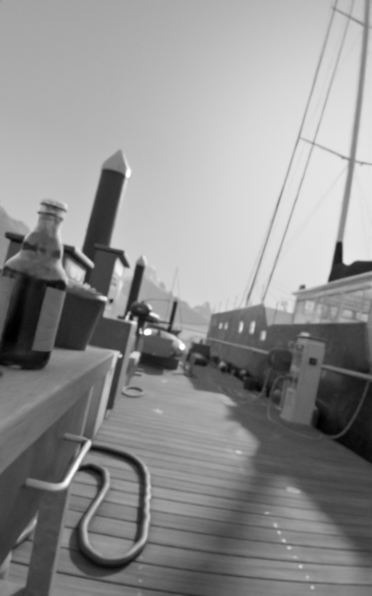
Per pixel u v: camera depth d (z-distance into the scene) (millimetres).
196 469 2472
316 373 4979
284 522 1911
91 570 1210
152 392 4992
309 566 1501
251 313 11321
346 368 5177
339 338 5577
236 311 13611
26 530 1293
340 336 5560
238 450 3131
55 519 661
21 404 245
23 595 648
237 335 12571
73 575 1163
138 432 3036
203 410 4527
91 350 700
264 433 3979
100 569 1227
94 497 1767
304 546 1682
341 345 5468
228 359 13161
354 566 1550
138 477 2133
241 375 10053
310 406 4945
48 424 312
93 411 2520
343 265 13696
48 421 310
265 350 9117
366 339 4873
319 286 8601
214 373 9621
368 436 4321
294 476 2725
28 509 371
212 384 7254
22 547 1236
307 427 4833
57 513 662
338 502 2333
